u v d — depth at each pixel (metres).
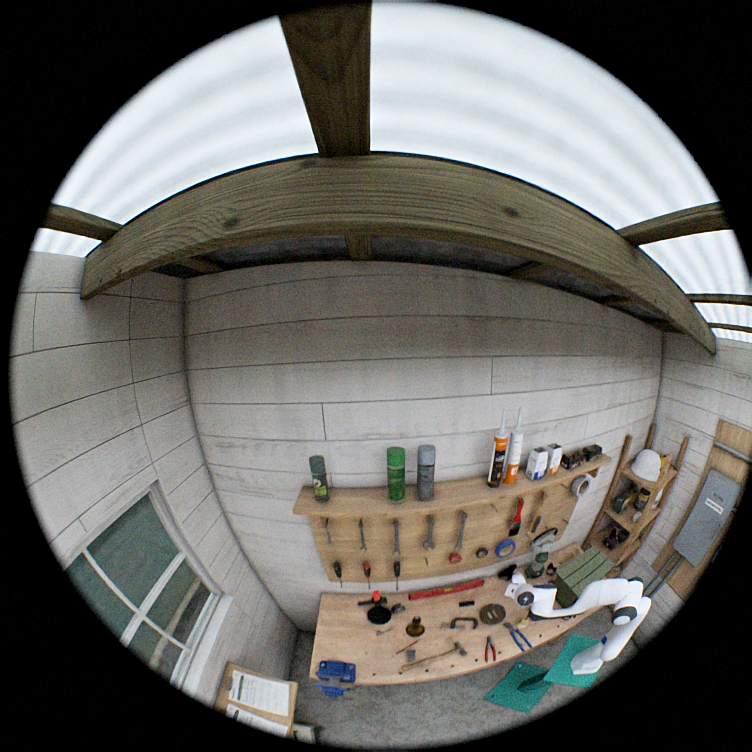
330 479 0.853
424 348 0.794
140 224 0.207
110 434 0.339
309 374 0.790
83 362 0.248
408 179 0.235
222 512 0.859
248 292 0.734
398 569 0.868
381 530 0.879
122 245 0.208
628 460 0.968
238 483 0.845
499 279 0.766
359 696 0.471
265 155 0.219
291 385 0.793
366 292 0.757
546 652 0.552
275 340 0.766
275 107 0.129
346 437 0.829
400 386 0.810
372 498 0.785
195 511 0.668
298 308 0.754
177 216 0.218
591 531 1.027
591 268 0.261
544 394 0.842
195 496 0.699
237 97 0.087
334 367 0.790
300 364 0.783
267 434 0.816
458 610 0.816
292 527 0.889
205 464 0.823
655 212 0.146
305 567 0.940
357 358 0.789
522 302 0.782
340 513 0.701
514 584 0.650
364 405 0.814
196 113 0.079
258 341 0.763
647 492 0.744
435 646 0.595
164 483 0.541
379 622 0.772
